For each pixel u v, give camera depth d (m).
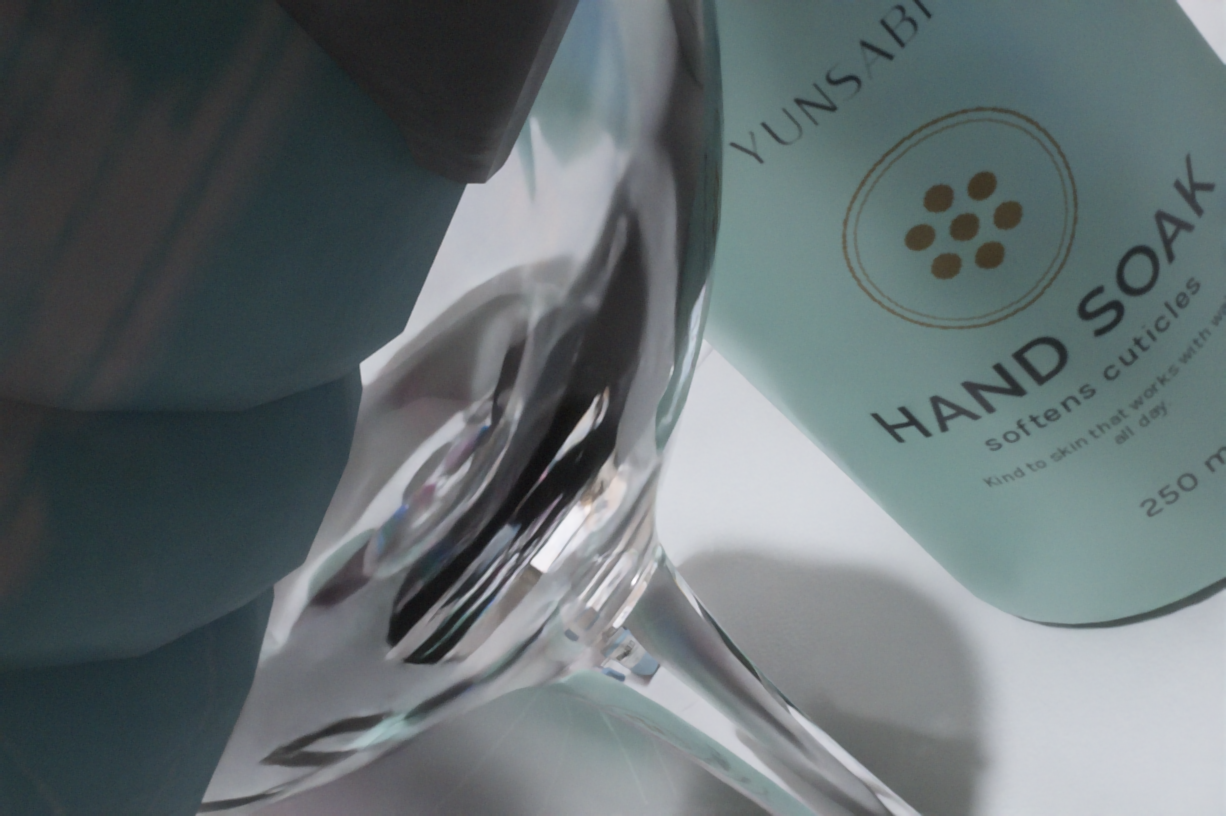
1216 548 0.217
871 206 0.189
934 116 0.185
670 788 0.222
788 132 0.184
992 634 0.240
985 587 0.233
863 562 0.264
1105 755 0.218
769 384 0.215
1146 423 0.207
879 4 0.179
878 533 0.265
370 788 0.198
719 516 0.291
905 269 0.194
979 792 0.227
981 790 0.227
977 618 0.244
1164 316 0.202
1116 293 0.199
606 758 0.217
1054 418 0.205
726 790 0.230
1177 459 0.210
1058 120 0.191
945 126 0.186
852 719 0.248
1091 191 0.194
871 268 0.193
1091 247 0.196
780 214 0.190
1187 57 0.204
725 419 0.304
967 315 0.197
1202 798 0.207
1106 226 0.196
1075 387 0.203
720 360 0.315
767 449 0.293
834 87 0.182
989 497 0.215
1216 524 0.215
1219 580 0.222
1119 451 0.208
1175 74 0.201
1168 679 0.219
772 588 0.273
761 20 0.177
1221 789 0.206
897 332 0.199
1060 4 0.189
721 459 0.299
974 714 0.235
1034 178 0.191
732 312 0.204
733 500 0.291
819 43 0.179
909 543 0.260
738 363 0.217
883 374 0.204
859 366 0.203
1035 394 0.203
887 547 0.262
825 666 0.257
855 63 0.181
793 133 0.184
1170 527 0.215
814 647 0.260
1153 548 0.217
